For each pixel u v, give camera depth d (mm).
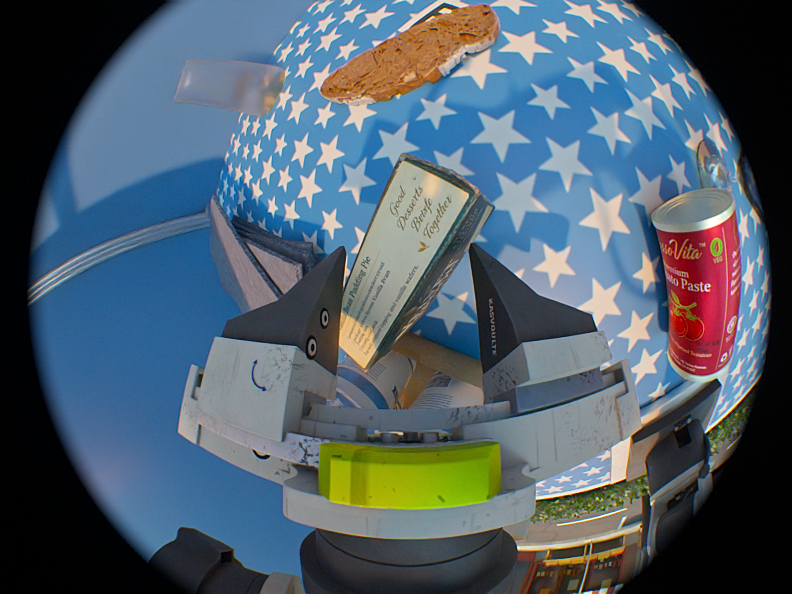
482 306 86
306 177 202
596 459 137
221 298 357
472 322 171
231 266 247
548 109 85
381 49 102
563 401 52
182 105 118
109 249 134
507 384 59
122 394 106
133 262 200
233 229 218
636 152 60
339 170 180
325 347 76
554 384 52
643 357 95
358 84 126
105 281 130
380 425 55
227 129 236
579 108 72
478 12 53
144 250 229
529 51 66
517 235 132
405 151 146
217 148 254
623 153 68
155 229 247
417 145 140
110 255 142
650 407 87
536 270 133
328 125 167
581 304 121
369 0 76
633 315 97
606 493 375
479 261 89
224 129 230
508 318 61
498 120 106
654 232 72
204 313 315
